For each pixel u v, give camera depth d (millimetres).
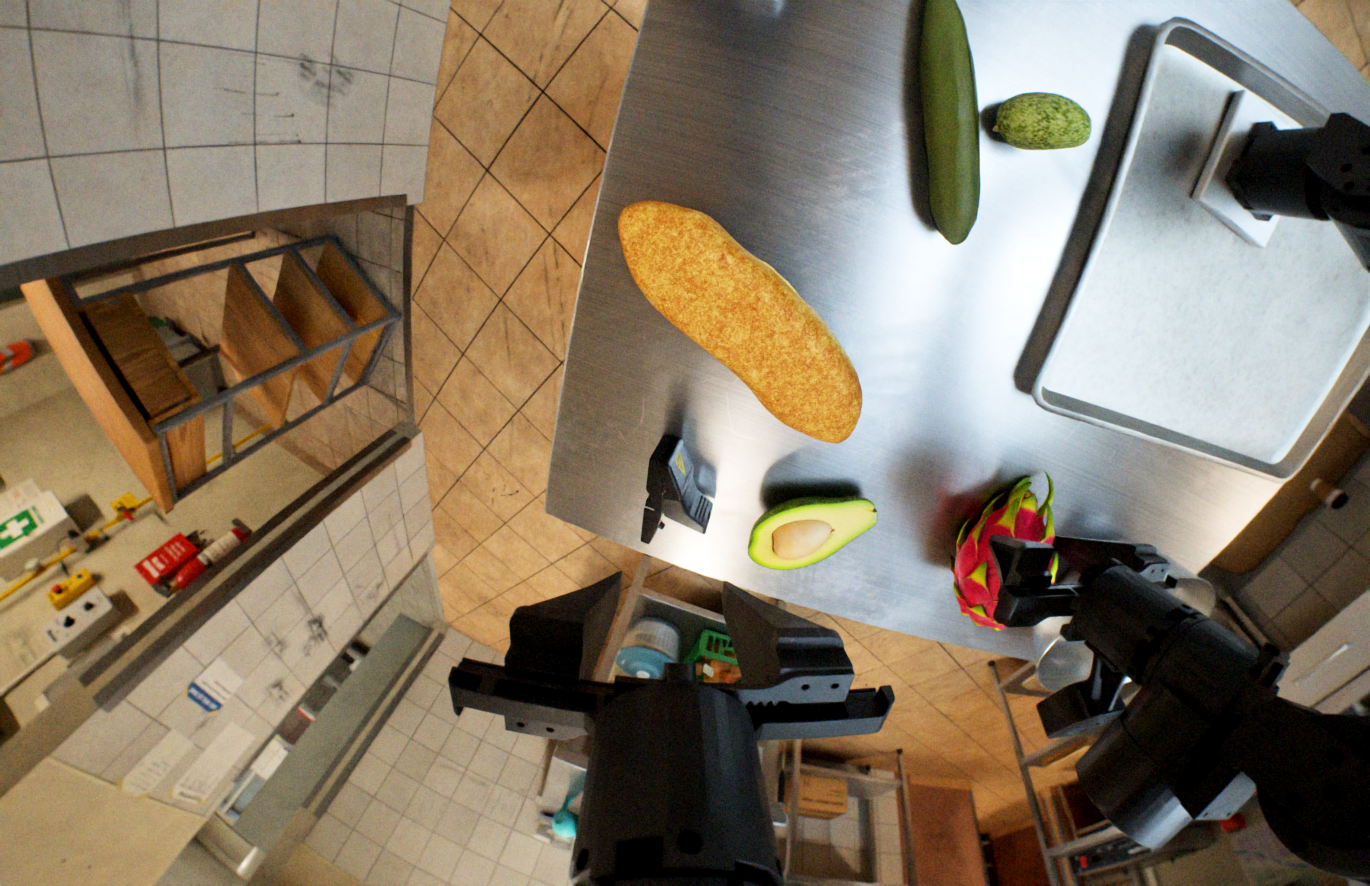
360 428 1868
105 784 438
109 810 433
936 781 2316
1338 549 618
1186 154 179
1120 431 258
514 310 1370
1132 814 105
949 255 263
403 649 2571
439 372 1568
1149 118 180
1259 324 201
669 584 1792
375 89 887
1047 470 309
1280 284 183
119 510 1291
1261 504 255
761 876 68
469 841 1547
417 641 2666
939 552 371
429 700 2142
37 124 265
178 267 1802
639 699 115
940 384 303
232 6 465
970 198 213
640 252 259
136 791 512
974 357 288
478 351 1477
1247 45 133
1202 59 148
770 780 992
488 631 2472
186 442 812
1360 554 545
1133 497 296
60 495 1151
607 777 90
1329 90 116
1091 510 313
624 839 70
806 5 215
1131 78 175
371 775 1642
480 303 1389
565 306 1323
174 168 506
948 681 1760
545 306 1339
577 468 421
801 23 221
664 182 288
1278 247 174
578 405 387
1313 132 107
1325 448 611
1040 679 318
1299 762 56
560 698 134
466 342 1473
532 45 988
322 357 1356
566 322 1347
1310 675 407
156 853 527
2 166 240
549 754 2107
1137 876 717
